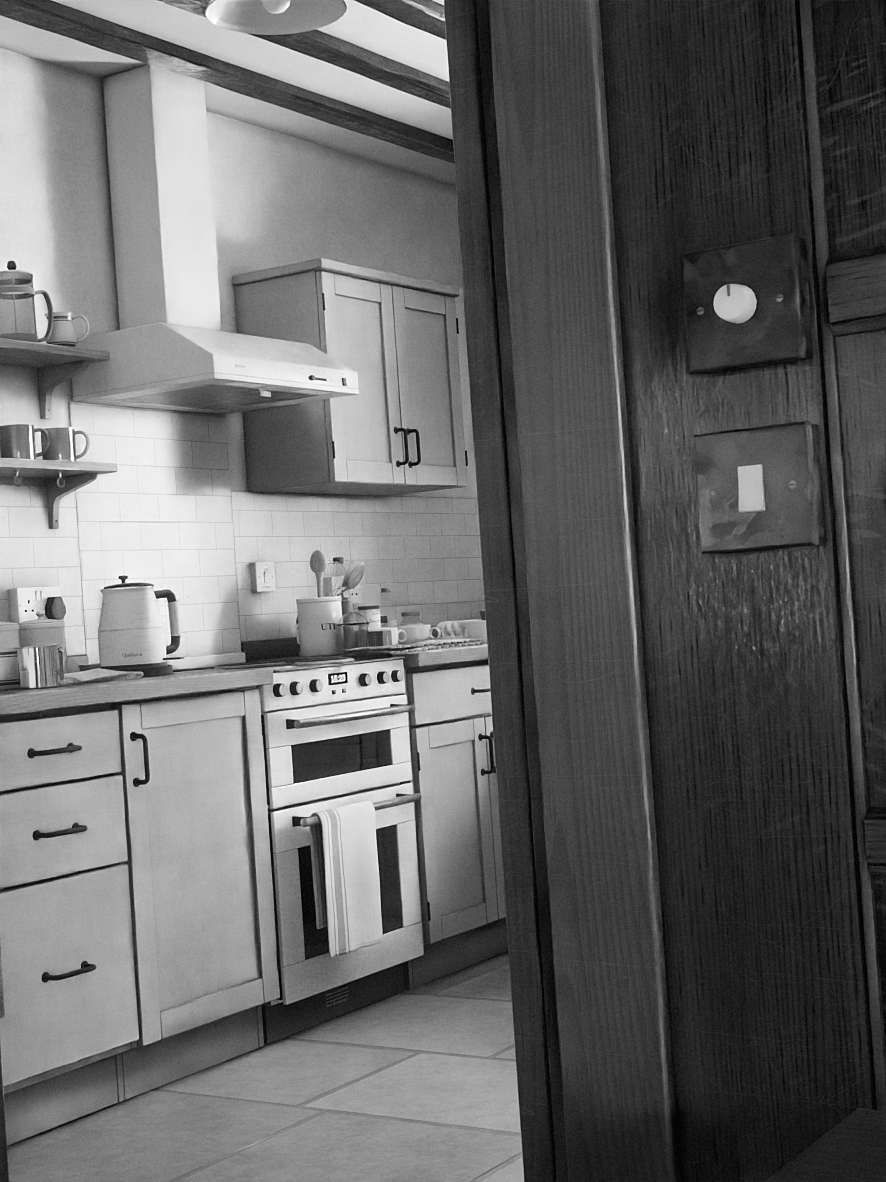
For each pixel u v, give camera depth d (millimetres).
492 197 1401
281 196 5443
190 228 4797
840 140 1256
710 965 1316
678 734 1325
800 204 1261
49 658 3802
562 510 1357
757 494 1253
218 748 4150
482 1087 3815
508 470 1401
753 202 1280
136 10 4299
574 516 1352
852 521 1258
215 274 4873
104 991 3780
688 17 1304
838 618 1257
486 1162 3303
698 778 1317
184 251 4770
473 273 1412
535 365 1366
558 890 1369
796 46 1260
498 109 1378
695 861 1320
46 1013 3639
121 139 4762
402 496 5894
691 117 1305
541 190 1359
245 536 5183
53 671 3809
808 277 1259
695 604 1314
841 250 1257
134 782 3891
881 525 1246
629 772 1332
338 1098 3809
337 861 4386
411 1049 4190
